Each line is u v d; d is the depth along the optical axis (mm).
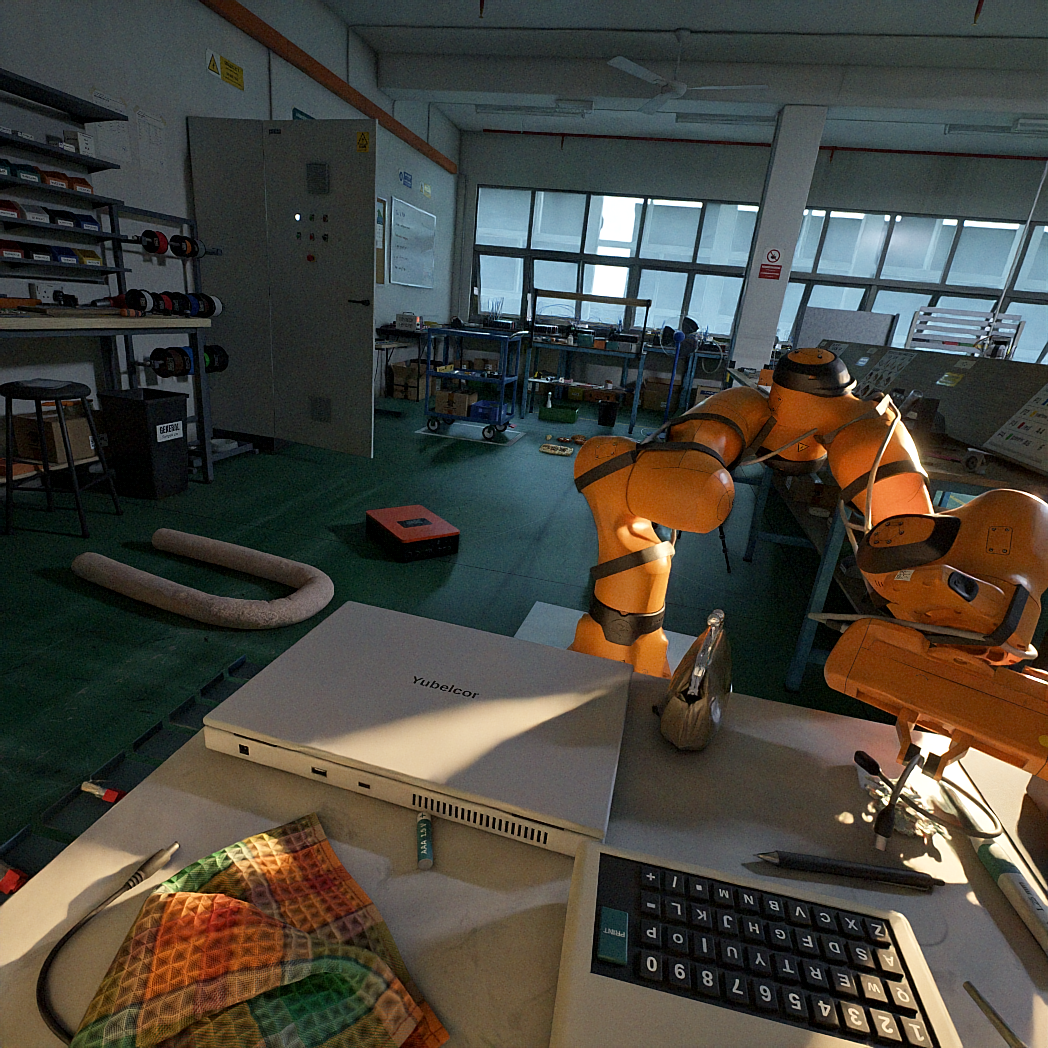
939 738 635
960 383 2457
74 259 2899
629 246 9276
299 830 440
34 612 2039
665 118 6661
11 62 2711
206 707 642
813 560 3245
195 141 3701
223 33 3851
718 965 333
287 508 3211
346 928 373
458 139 7926
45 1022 321
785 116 5114
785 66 5009
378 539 2869
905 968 341
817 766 575
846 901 378
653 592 916
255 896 374
